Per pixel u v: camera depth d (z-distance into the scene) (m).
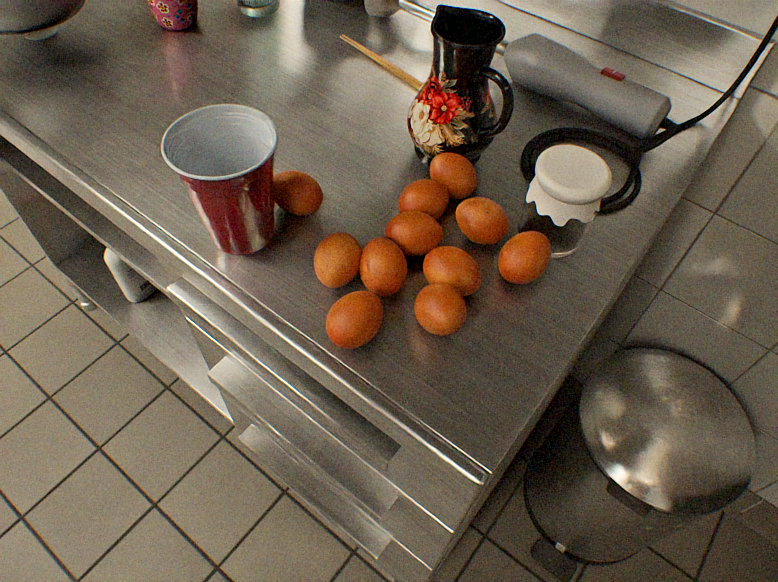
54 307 1.564
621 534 1.024
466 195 0.587
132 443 1.345
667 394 0.962
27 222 1.321
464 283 0.500
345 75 0.728
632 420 0.936
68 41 0.757
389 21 0.811
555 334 0.506
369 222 0.578
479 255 0.557
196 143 0.508
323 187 0.606
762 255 0.864
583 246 0.569
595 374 1.008
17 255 1.667
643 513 0.875
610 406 0.957
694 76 0.745
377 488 0.679
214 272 0.535
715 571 1.217
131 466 1.312
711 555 1.237
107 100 0.683
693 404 0.952
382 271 0.495
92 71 0.718
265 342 0.568
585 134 0.664
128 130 0.651
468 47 0.506
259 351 0.562
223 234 0.517
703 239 0.912
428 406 0.461
